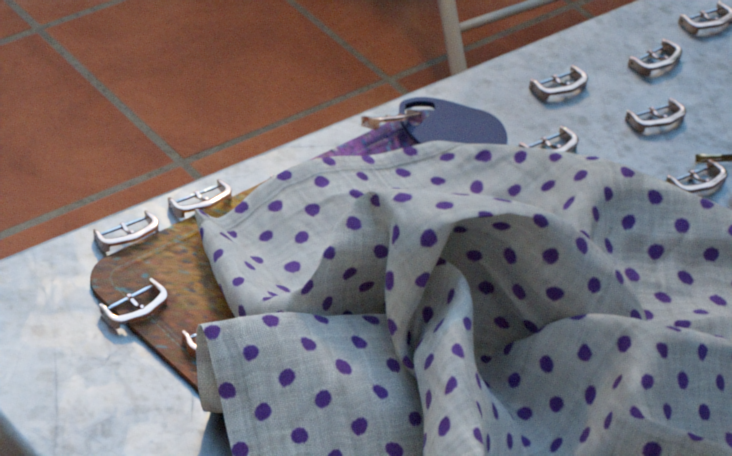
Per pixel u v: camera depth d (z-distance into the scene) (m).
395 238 0.592
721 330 0.639
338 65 2.220
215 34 2.255
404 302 0.594
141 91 2.170
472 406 0.559
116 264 0.664
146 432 0.611
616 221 0.666
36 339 0.639
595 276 0.602
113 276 0.659
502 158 0.690
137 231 0.670
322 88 2.187
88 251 0.672
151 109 2.147
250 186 0.701
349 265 0.610
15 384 0.624
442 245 0.586
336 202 0.669
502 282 0.615
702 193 0.708
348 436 0.595
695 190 0.703
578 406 0.598
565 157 0.681
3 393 0.621
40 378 0.626
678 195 0.670
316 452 0.594
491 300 0.624
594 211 0.655
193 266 0.665
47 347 0.637
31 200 2.027
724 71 0.764
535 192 0.678
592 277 0.602
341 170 0.682
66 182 2.051
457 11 2.309
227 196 0.686
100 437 0.608
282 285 0.645
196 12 2.286
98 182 2.053
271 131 2.127
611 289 0.606
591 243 0.604
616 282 0.608
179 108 2.151
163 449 0.606
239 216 0.677
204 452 0.606
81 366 0.631
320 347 0.600
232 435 0.592
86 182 2.052
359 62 2.226
